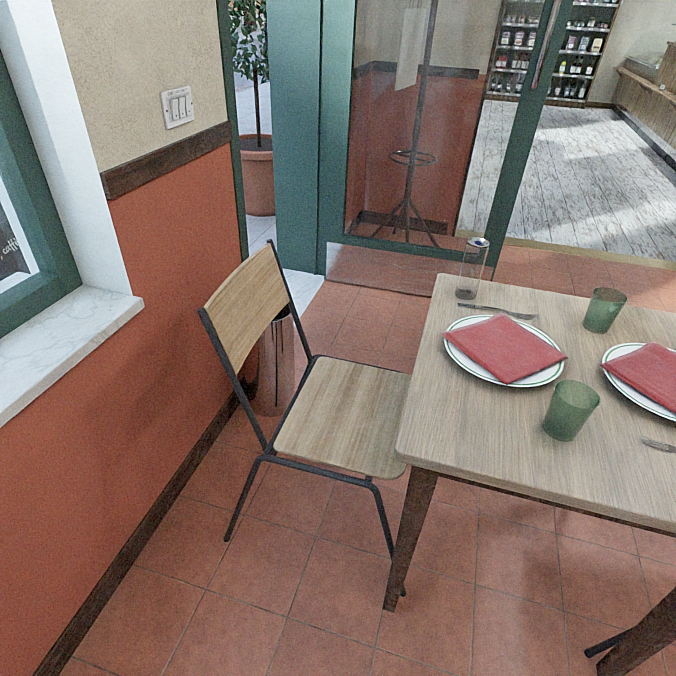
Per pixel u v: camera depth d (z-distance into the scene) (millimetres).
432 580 1355
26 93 865
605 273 2995
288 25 2056
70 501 1048
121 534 1276
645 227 3671
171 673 1142
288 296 1323
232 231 1533
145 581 1316
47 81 839
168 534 1432
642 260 3171
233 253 1574
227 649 1189
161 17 1005
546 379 936
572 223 3669
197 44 1145
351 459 1133
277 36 2094
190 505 1516
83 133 882
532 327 1086
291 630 1232
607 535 1498
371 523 1494
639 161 5297
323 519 1497
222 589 1308
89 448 1073
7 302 959
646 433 858
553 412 891
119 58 916
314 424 1220
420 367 982
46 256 1033
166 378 1331
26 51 816
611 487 757
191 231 1296
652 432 860
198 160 1255
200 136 1217
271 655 1183
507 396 922
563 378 974
